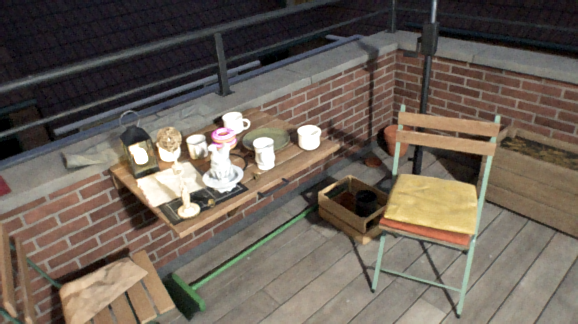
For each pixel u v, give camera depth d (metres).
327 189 2.431
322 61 2.567
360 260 2.149
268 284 2.058
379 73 2.835
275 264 2.172
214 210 1.405
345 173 2.866
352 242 2.270
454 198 1.662
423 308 1.862
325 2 2.468
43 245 1.662
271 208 2.555
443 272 2.051
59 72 1.622
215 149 1.413
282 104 2.307
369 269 2.091
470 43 2.664
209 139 1.859
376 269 1.962
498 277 1.977
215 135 1.735
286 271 2.124
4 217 1.524
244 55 2.215
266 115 2.041
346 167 2.931
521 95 2.360
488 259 2.081
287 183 1.524
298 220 2.468
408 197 1.692
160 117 2.013
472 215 1.573
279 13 2.263
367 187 2.431
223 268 2.122
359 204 2.256
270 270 2.138
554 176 2.079
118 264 1.590
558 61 2.267
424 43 2.022
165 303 1.419
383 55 2.794
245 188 1.497
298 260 2.184
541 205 2.193
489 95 2.506
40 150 3.344
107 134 1.896
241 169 1.522
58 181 1.591
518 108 2.403
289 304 1.941
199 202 1.445
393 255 2.160
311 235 2.345
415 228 1.601
